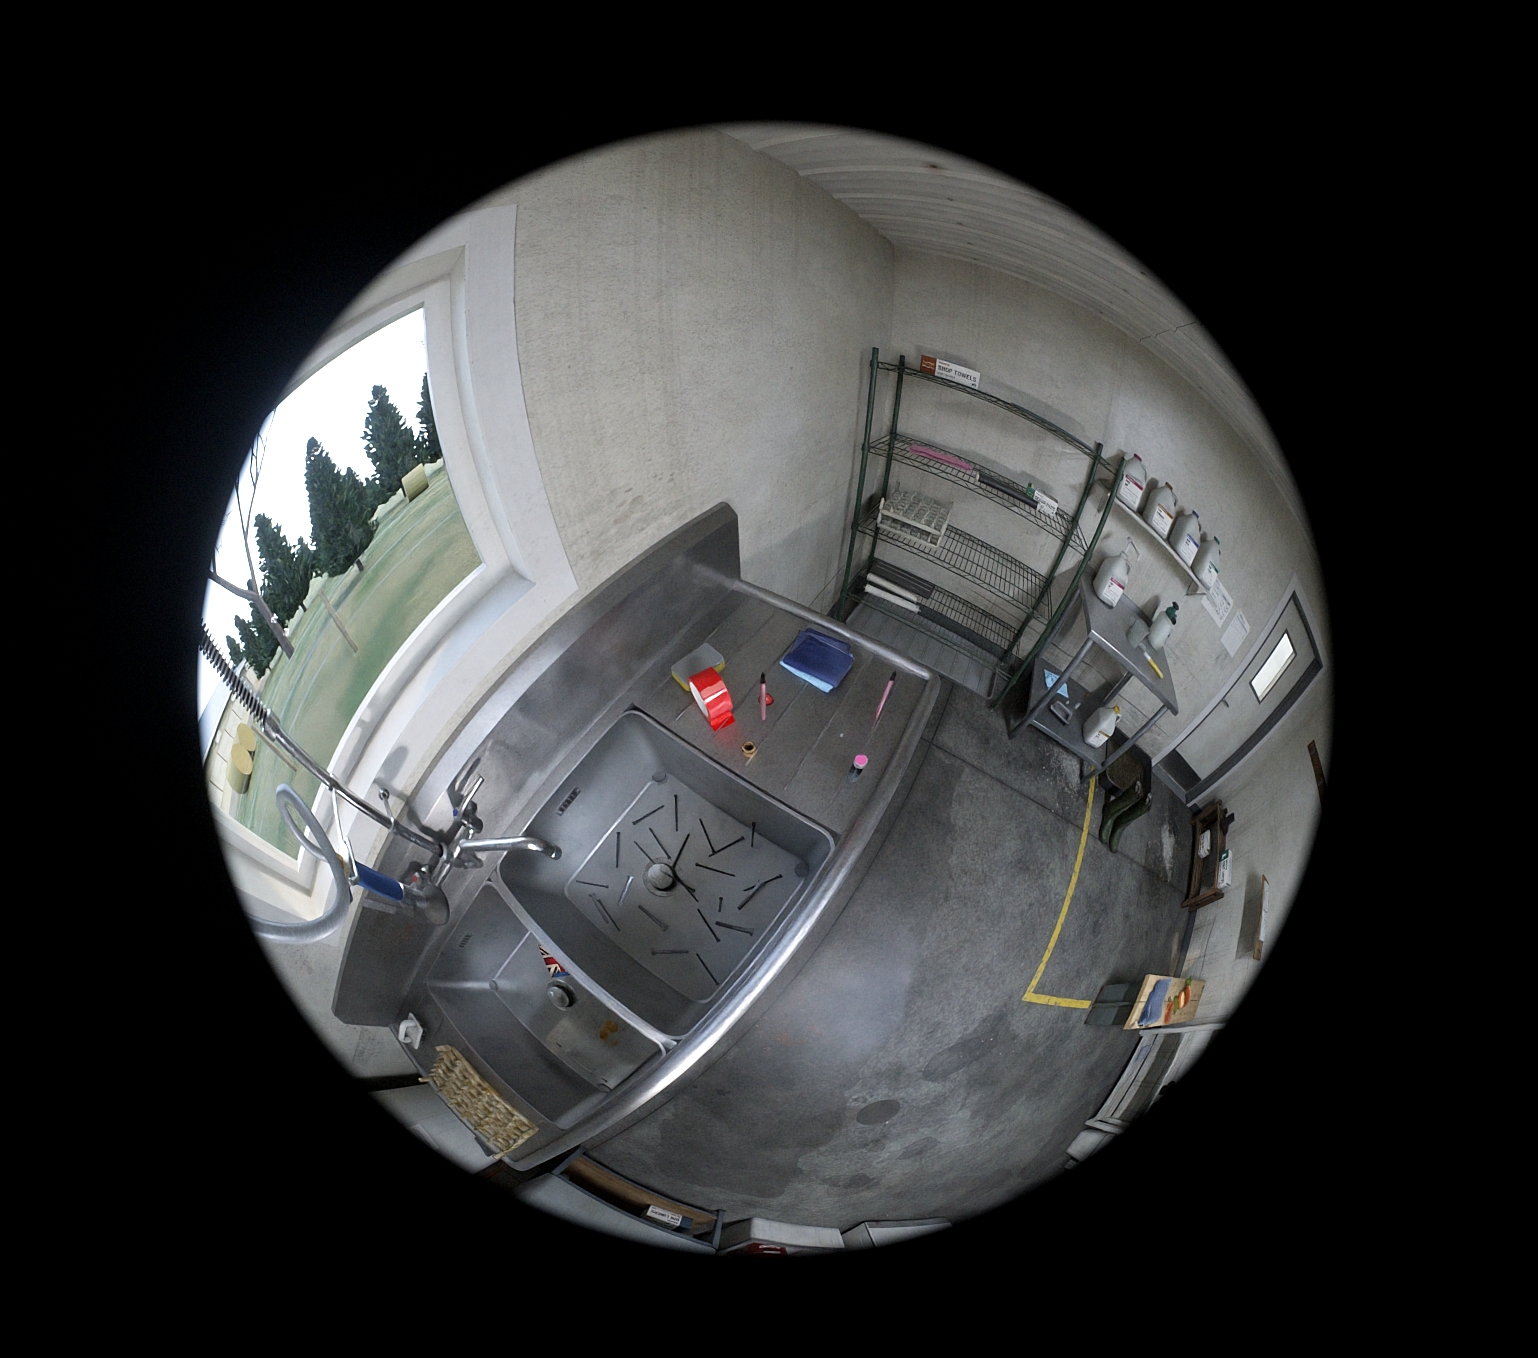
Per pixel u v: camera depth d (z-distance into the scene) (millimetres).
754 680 847
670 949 747
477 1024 321
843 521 1652
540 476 418
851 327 768
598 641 679
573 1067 428
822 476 1240
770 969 479
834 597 2097
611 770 838
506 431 310
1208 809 859
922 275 566
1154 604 993
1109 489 852
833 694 825
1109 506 712
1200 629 737
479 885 519
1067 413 761
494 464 330
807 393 860
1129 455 635
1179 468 393
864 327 817
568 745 722
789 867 893
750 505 973
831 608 2135
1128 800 1156
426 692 385
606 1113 209
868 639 894
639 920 789
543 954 607
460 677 450
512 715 548
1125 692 1444
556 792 682
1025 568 1527
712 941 768
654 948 744
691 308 378
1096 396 554
